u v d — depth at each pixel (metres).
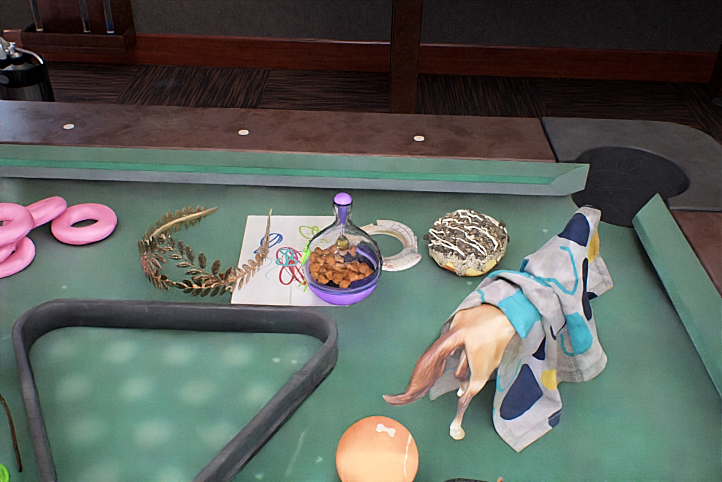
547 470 0.603
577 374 0.653
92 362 0.694
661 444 0.629
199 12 3.228
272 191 0.966
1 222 0.889
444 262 0.815
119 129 1.011
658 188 1.003
